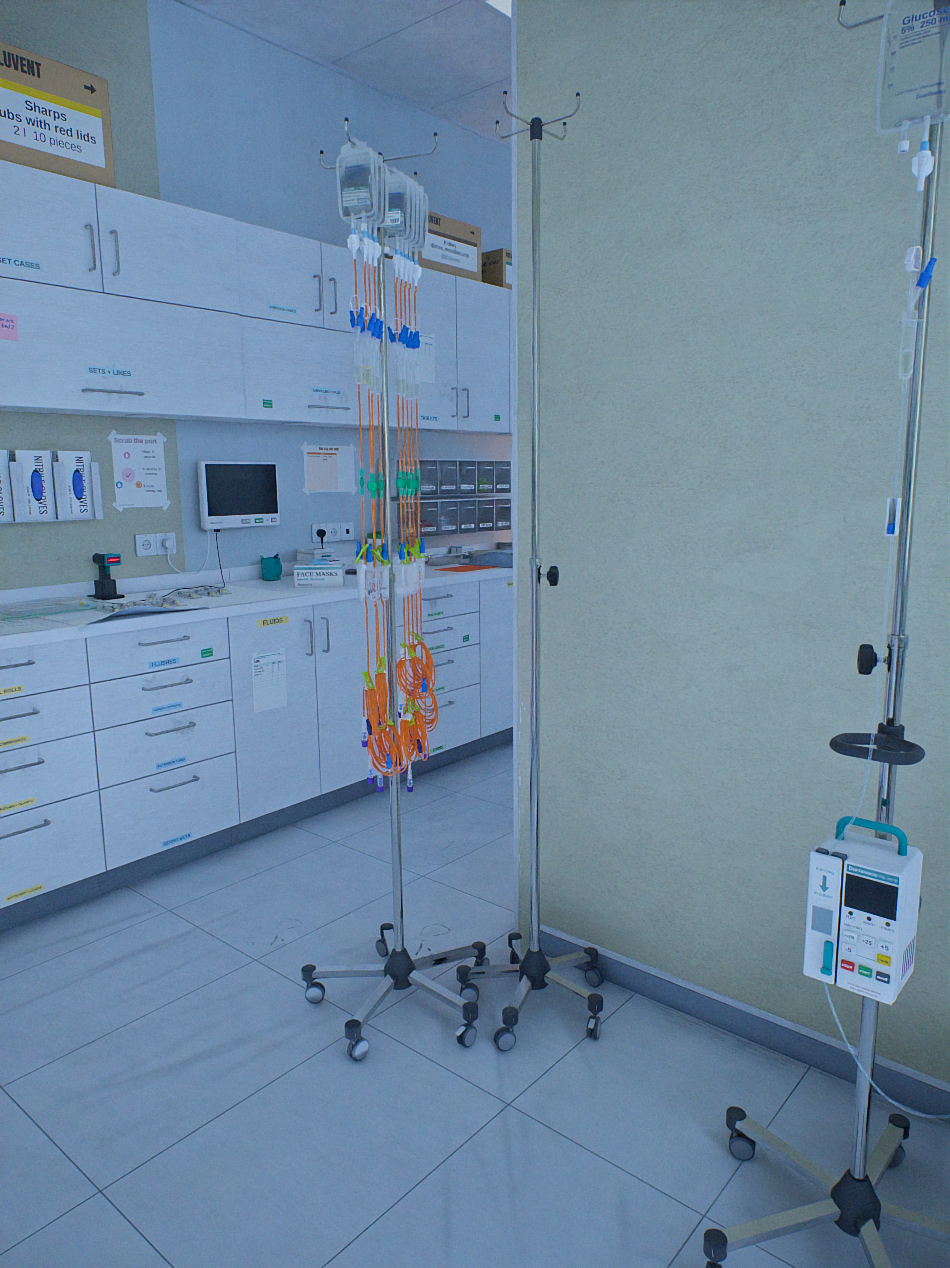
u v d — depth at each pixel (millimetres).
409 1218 1587
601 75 1989
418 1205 1615
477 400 4277
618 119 1977
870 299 1692
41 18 2916
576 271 2101
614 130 1987
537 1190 1646
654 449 2033
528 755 2408
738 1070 1973
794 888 1960
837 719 1845
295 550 3946
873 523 1745
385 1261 1500
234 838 3219
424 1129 1804
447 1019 2170
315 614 3323
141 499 3361
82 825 2707
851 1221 1459
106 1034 2125
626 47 1942
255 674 3141
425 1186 1658
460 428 4205
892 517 1223
